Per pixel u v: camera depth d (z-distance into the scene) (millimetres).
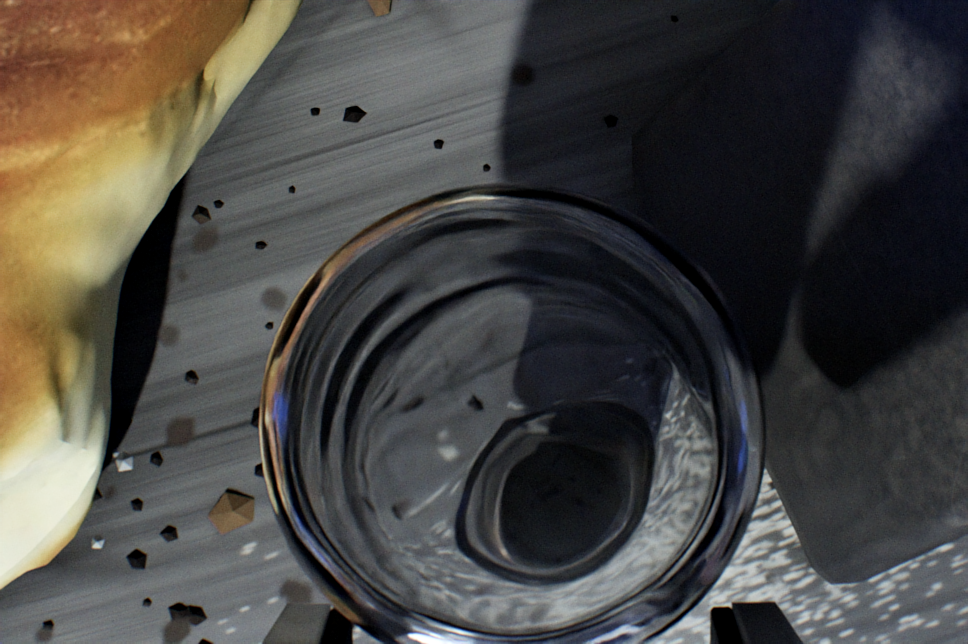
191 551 265
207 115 261
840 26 224
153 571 264
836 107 228
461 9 282
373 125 278
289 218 276
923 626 259
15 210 237
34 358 239
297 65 281
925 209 219
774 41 234
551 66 279
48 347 241
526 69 279
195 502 266
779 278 242
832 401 239
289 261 274
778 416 248
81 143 241
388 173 277
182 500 267
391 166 277
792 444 247
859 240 229
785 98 234
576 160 276
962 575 260
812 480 245
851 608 260
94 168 242
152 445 269
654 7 281
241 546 265
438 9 282
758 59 237
